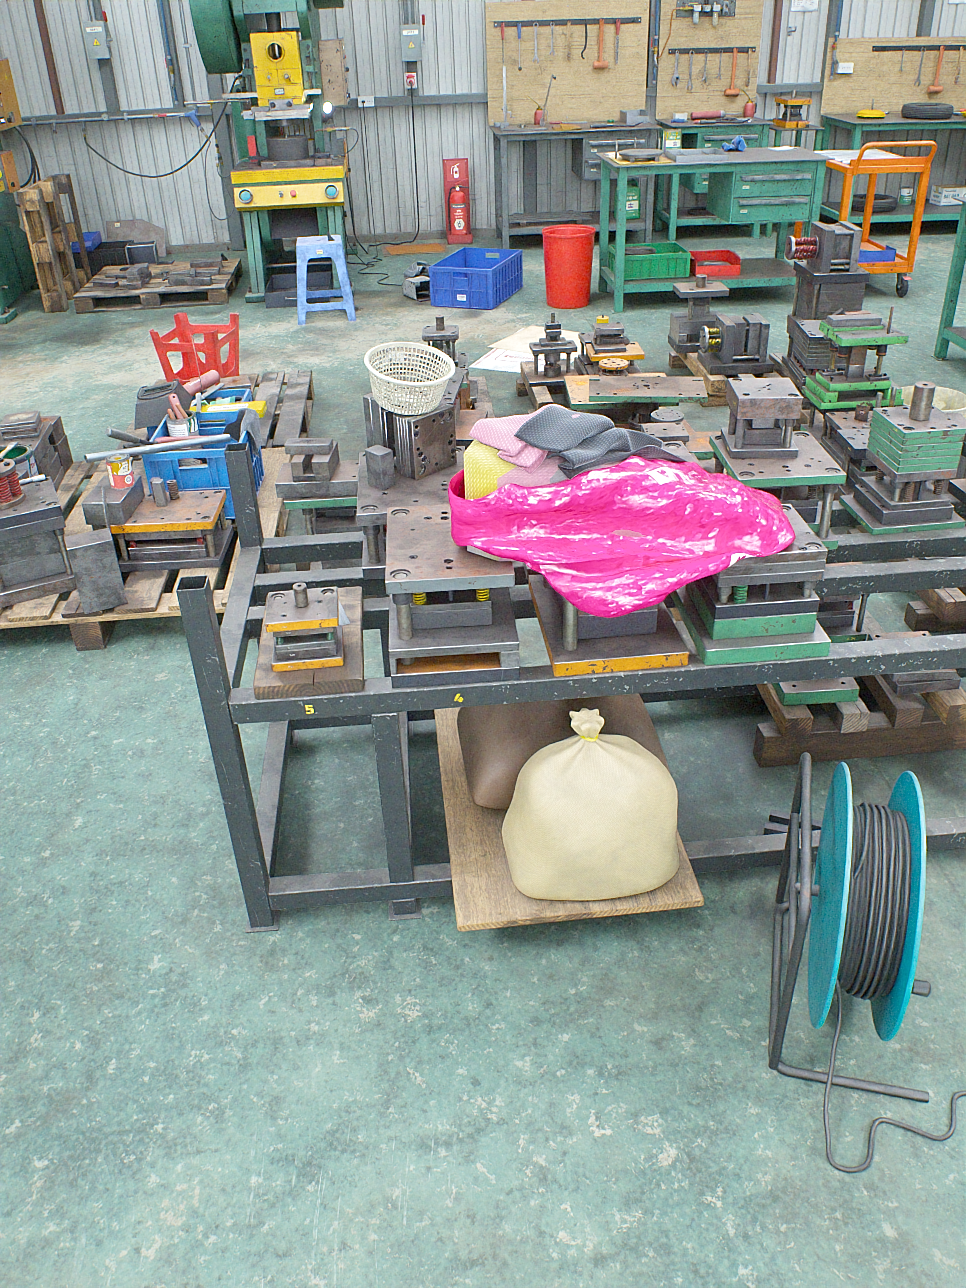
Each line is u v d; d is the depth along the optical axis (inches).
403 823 80.29
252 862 81.07
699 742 104.45
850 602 109.23
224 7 231.79
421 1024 76.58
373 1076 72.91
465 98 306.86
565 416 72.07
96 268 297.76
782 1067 71.70
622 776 75.46
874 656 75.79
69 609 120.97
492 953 82.16
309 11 244.64
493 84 304.66
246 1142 68.78
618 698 86.74
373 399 89.75
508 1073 72.81
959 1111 68.91
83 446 181.23
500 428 70.41
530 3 294.11
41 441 145.69
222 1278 61.15
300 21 242.91
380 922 85.29
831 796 76.74
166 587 135.82
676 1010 76.92
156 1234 63.51
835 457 147.97
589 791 75.32
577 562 70.22
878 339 146.79
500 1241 62.68
